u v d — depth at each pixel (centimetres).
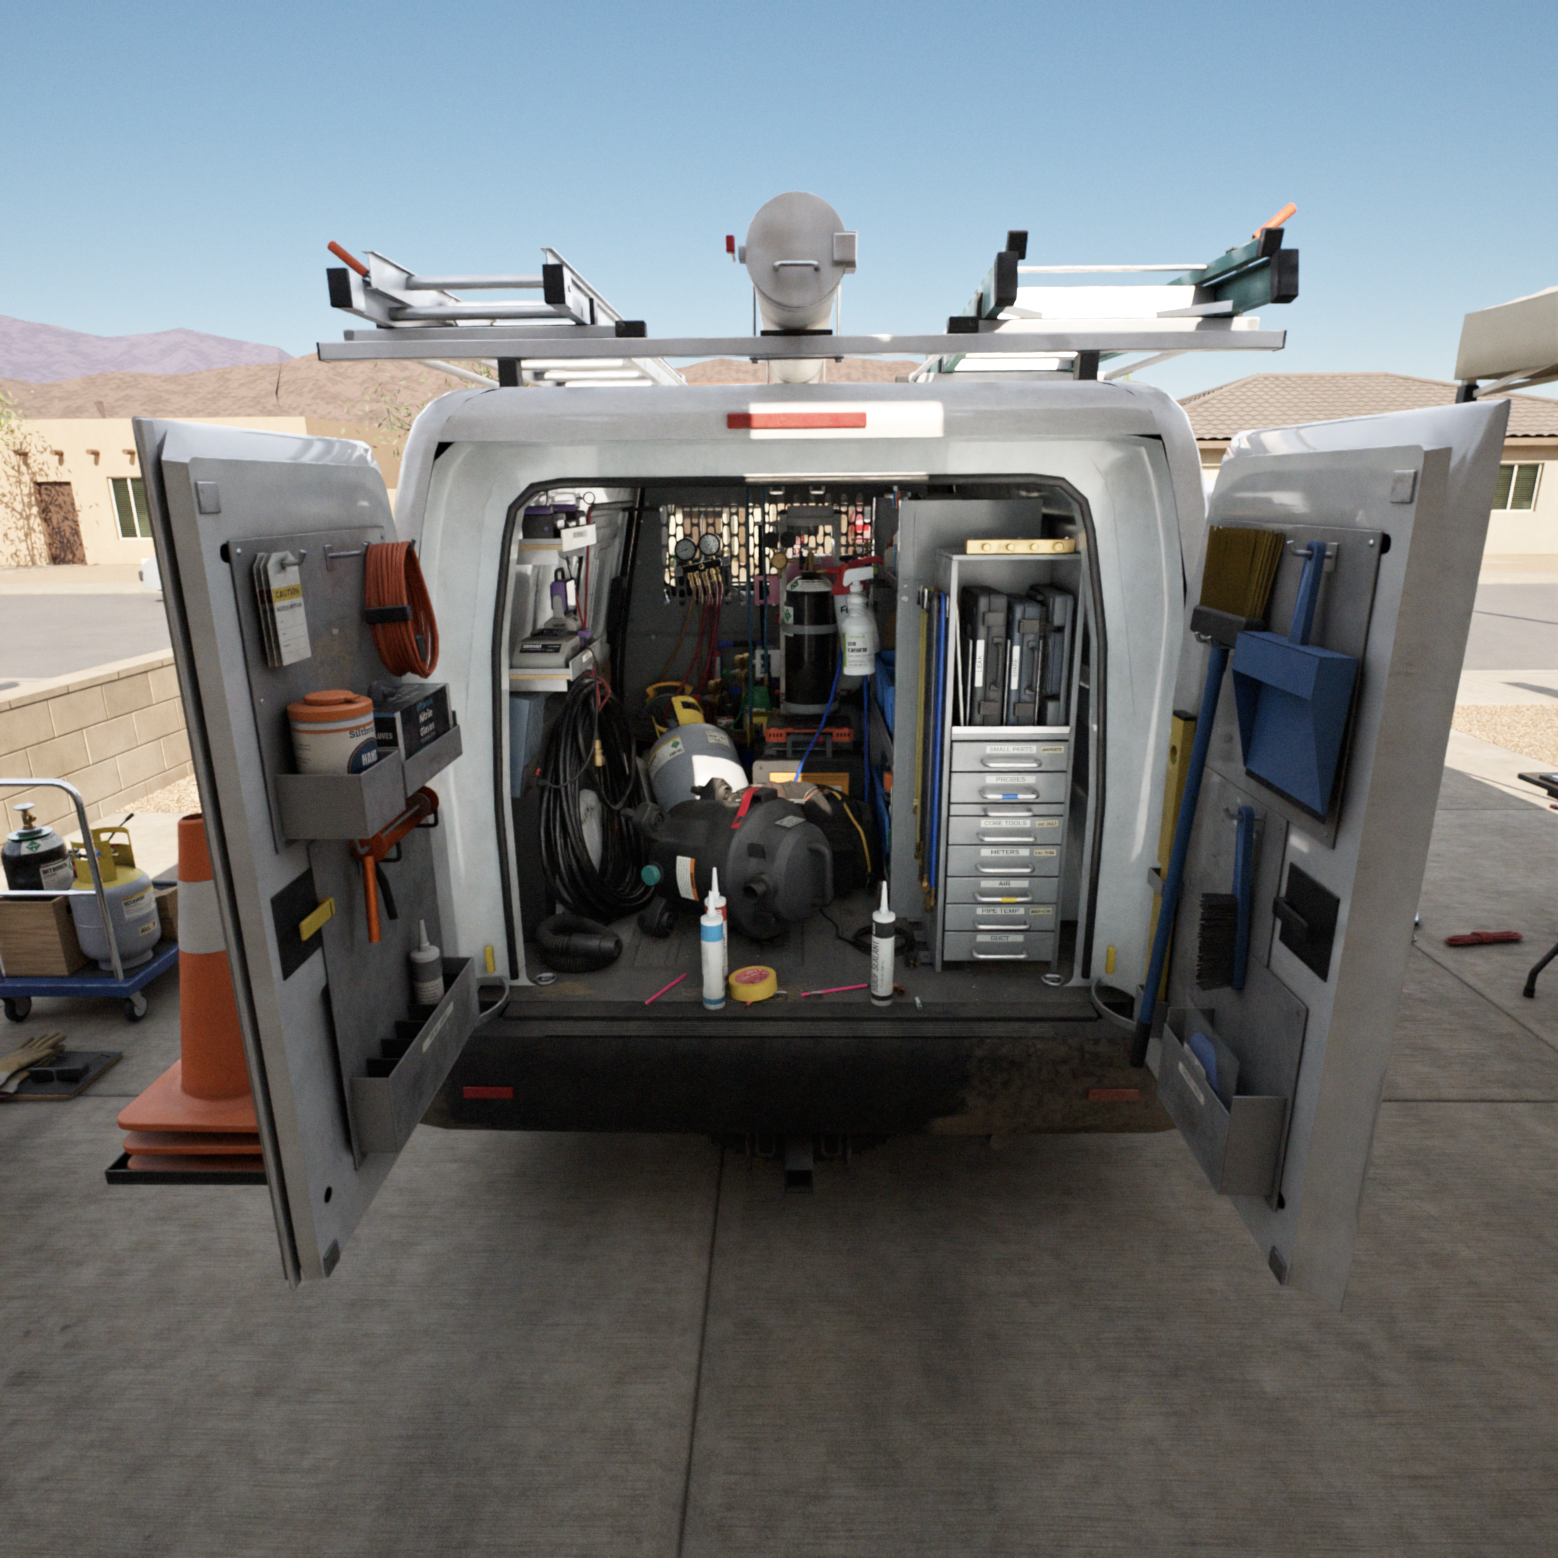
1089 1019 218.5
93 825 529.3
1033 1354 201.1
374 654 161.1
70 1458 181.3
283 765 132.4
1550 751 646.7
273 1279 222.2
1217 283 208.8
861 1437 183.9
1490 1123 272.3
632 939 258.6
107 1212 243.4
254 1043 133.2
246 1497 173.9
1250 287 198.6
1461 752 647.8
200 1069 153.9
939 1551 164.1
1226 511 160.0
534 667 220.7
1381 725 118.1
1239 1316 209.9
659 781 320.2
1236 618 145.9
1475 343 319.3
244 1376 197.8
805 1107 217.2
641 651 395.2
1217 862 162.6
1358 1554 163.0
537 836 247.6
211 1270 224.9
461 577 200.4
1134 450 190.4
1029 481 192.1
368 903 150.0
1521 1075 294.3
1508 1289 216.3
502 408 185.3
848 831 282.5
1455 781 584.9
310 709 129.3
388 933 166.3
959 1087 214.9
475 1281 221.1
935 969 238.6
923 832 230.2
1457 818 520.3
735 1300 215.2
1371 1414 187.5
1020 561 235.9
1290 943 139.1
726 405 184.4
